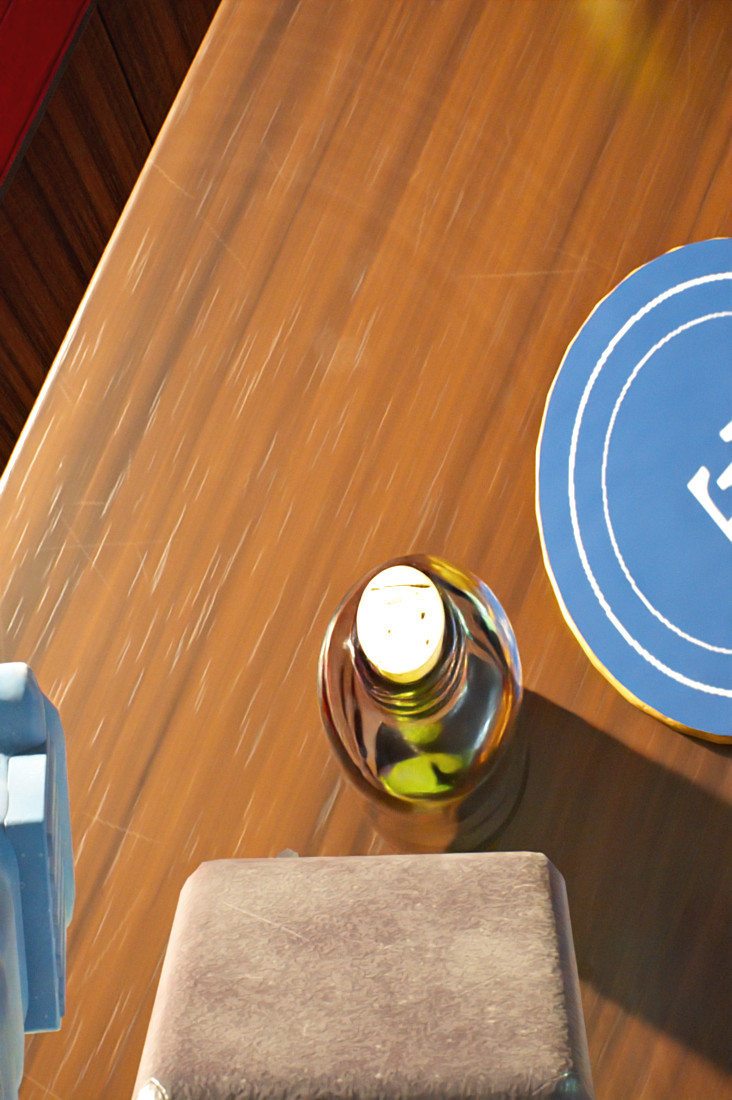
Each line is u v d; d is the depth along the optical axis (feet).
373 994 0.453
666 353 1.450
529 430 1.468
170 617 1.470
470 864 0.512
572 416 1.448
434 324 1.495
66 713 1.463
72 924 1.428
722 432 1.432
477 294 1.496
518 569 1.446
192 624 1.466
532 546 1.449
